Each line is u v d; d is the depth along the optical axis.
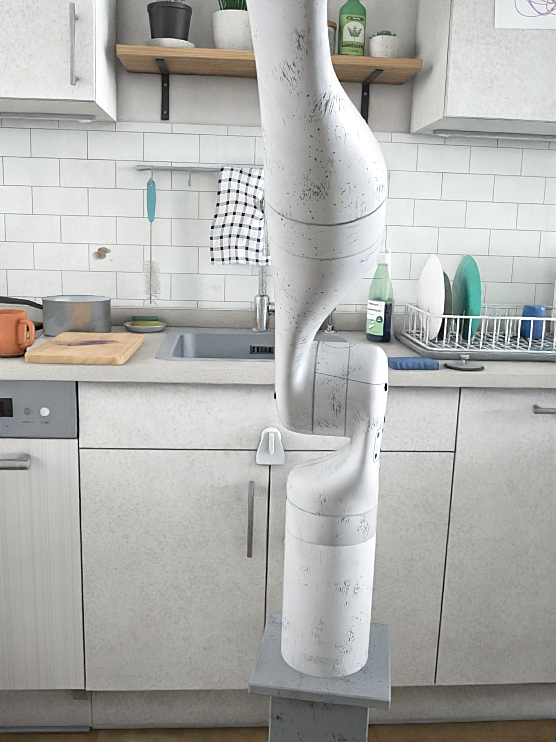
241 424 1.504
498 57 1.637
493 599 1.624
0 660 1.571
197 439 1.504
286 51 0.425
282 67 0.436
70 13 1.517
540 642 1.655
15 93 1.581
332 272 0.541
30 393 1.456
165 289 2.006
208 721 1.714
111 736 1.672
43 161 1.918
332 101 0.447
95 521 1.524
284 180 0.497
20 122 1.894
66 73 1.580
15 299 1.769
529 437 1.554
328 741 0.720
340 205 0.499
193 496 1.528
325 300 0.567
